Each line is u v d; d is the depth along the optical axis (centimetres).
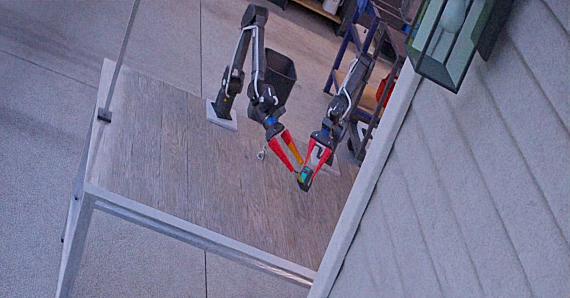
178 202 307.9
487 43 193.0
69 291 309.4
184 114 354.5
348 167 397.7
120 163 306.0
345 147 616.0
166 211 300.3
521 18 188.1
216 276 433.7
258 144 368.8
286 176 361.7
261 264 319.6
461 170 201.7
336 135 379.8
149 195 301.6
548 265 160.3
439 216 207.6
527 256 167.2
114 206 295.4
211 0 685.6
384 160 243.9
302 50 706.1
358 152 574.2
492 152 189.2
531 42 181.8
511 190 178.4
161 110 347.2
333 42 757.6
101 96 331.2
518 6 190.7
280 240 325.1
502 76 191.5
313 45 727.1
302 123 607.5
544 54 175.9
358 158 574.4
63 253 348.0
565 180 160.4
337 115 346.1
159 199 303.1
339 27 768.5
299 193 357.3
